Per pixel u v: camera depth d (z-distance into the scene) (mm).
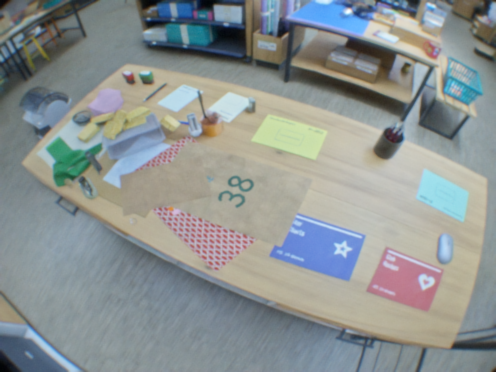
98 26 3426
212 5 2271
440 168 827
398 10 2761
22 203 1746
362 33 1600
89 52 2900
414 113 2199
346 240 706
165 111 958
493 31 3203
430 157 851
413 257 671
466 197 763
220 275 666
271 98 984
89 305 1383
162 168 825
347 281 651
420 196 769
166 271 1526
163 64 2570
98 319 1340
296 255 689
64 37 3312
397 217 739
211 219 741
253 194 780
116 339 1281
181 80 1053
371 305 612
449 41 3272
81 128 933
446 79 1688
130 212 752
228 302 1436
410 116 2175
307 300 629
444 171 821
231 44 2454
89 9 4185
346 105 2214
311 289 644
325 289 642
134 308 1397
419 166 831
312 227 728
